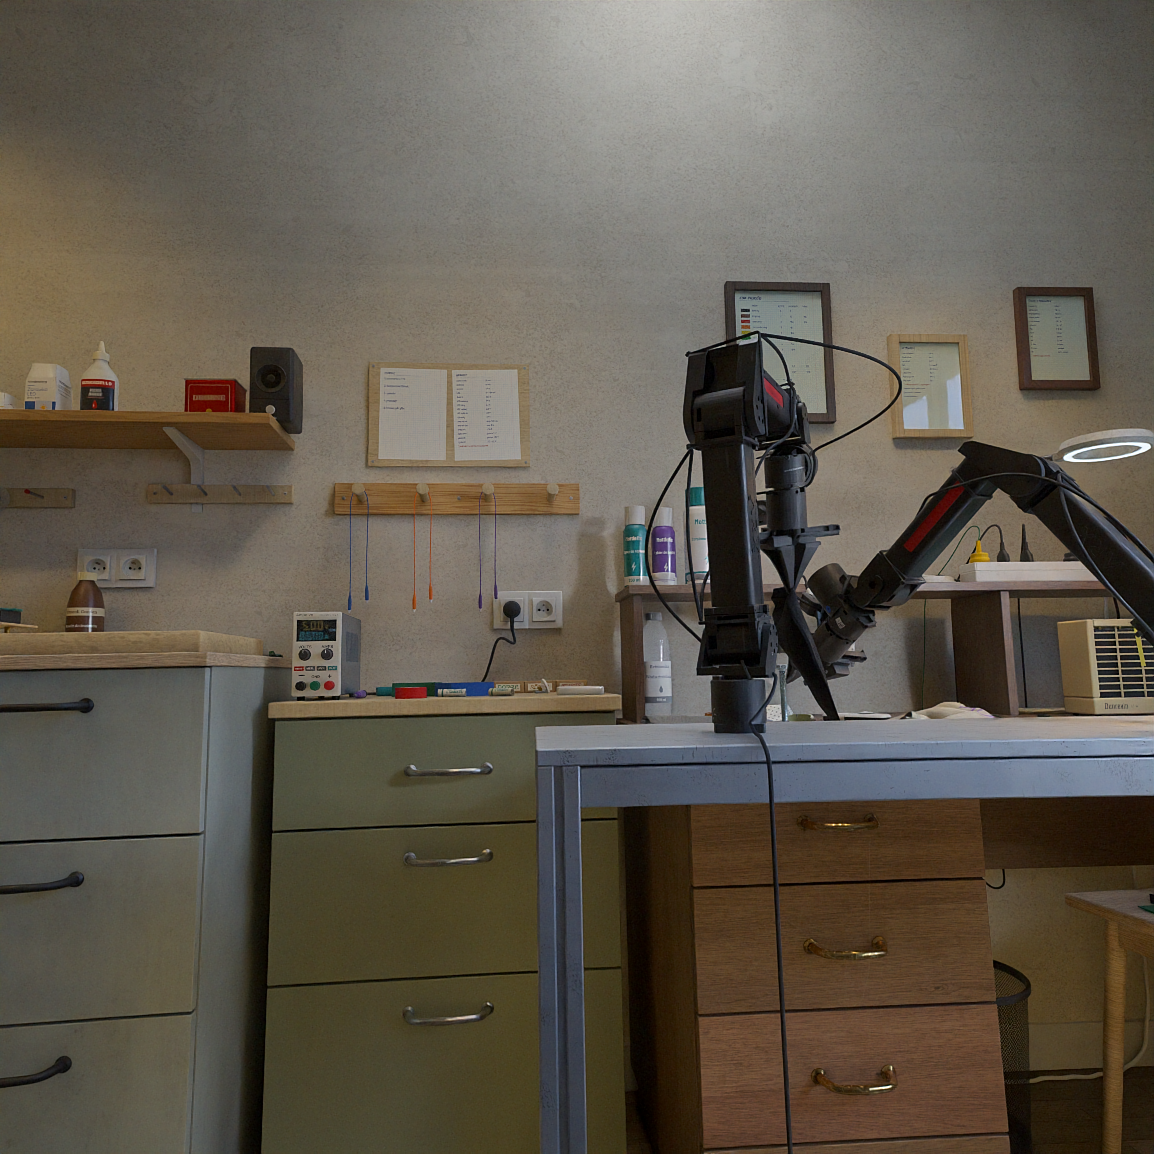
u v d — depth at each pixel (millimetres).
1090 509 1060
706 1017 1110
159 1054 1124
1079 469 1980
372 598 1802
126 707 1171
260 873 1442
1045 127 2078
